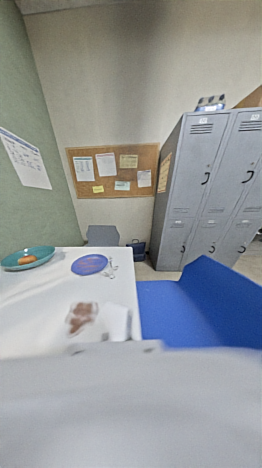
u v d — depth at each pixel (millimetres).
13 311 312
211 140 666
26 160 730
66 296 357
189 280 570
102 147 1044
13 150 647
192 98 868
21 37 710
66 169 1170
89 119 960
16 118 671
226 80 814
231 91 840
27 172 736
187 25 709
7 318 293
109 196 1277
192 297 534
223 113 607
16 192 665
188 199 850
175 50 759
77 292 372
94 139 1029
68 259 588
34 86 806
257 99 632
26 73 743
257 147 672
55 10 703
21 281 431
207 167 737
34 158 794
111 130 990
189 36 729
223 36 722
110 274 459
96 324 274
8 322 284
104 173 1154
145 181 1174
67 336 251
